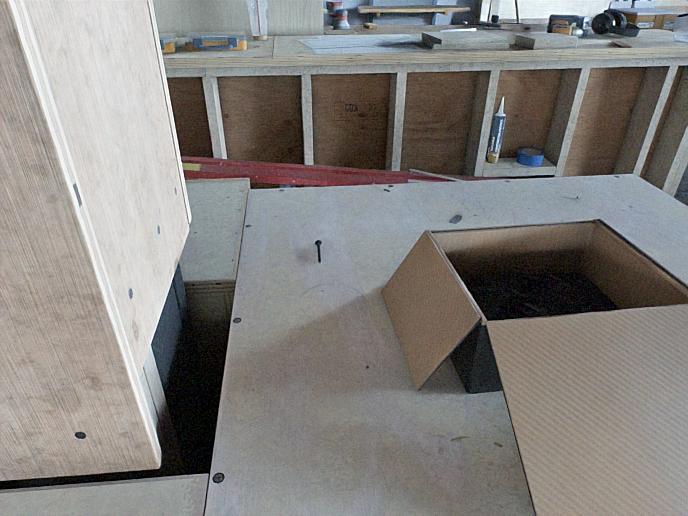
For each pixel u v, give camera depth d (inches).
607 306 17.25
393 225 24.14
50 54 8.03
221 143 80.10
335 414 14.08
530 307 17.06
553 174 87.60
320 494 11.96
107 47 10.63
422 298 15.94
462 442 13.24
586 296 17.78
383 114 84.53
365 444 13.21
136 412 11.36
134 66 12.46
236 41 74.49
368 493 11.99
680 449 11.92
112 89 10.79
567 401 12.28
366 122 85.00
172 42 73.67
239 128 83.58
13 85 7.40
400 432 13.54
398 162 83.69
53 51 8.14
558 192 27.44
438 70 76.12
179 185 16.70
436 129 86.82
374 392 14.80
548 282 18.44
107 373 10.64
